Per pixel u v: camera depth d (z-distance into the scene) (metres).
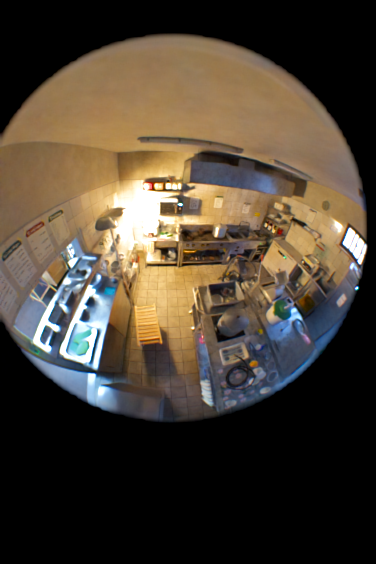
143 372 0.967
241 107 0.344
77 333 0.725
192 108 0.450
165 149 1.977
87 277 0.954
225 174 1.768
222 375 0.555
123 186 2.480
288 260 2.063
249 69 0.105
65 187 0.929
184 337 1.513
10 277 0.309
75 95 0.203
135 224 2.938
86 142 0.967
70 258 2.393
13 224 0.390
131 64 0.135
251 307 1.190
